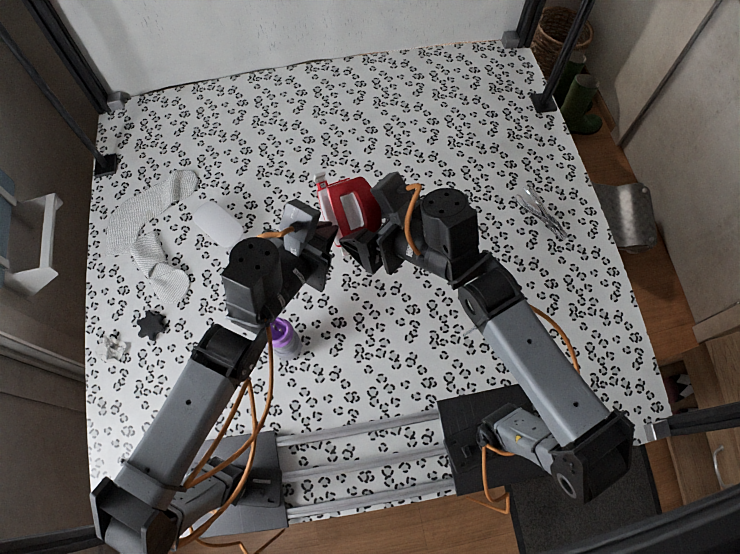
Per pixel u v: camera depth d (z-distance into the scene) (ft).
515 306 1.883
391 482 2.998
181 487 1.697
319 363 3.283
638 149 6.567
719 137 4.931
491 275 1.963
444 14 4.002
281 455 3.064
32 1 2.888
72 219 4.781
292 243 2.094
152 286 3.458
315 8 3.737
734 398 4.158
